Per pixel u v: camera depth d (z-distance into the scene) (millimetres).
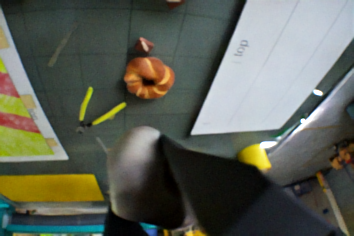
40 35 314
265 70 485
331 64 501
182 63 447
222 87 513
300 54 453
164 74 411
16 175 711
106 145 663
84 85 441
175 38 390
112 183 94
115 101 505
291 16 357
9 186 787
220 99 552
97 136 612
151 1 316
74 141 611
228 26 383
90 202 1170
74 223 1046
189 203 58
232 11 355
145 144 108
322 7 339
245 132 772
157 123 616
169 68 424
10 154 575
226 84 506
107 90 469
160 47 401
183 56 430
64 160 697
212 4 338
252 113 641
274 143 904
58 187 866
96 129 583
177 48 411
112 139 641
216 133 732
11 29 284
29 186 814
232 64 453
